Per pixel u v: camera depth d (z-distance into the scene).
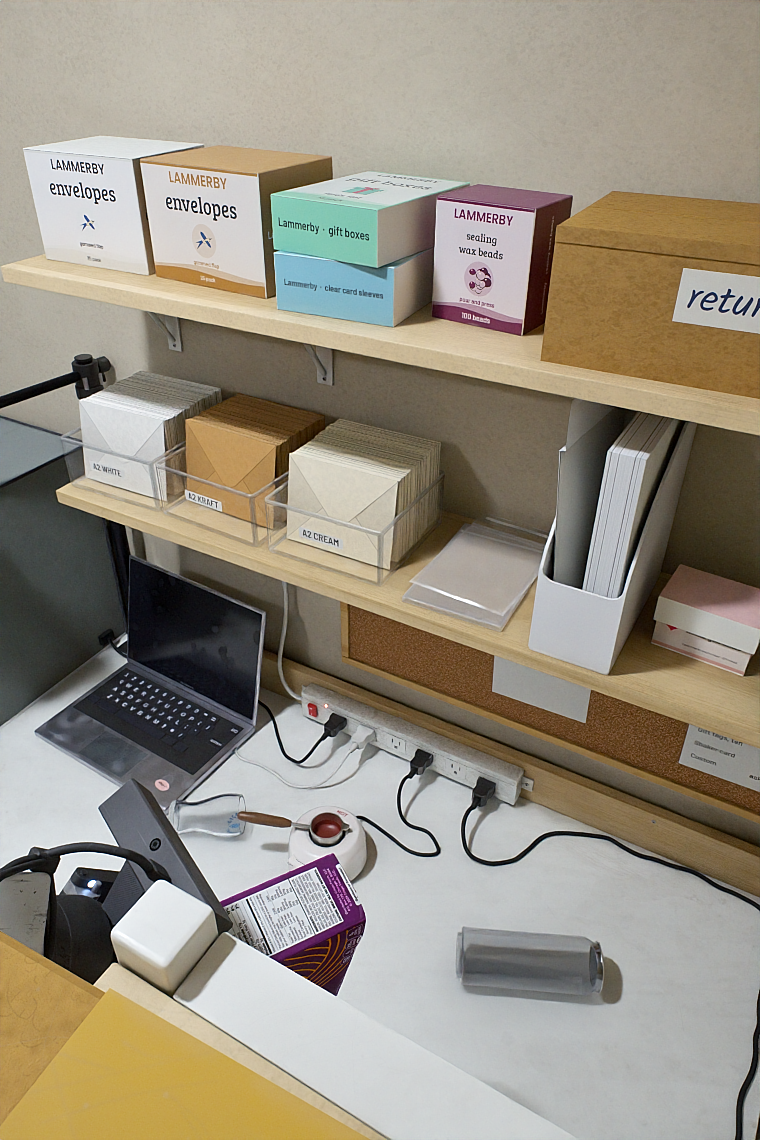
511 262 0.736
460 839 1.195
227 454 1.045
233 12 0.907
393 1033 0.247
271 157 0.871
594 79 0.764
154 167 0.858
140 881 0.510
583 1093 0.916
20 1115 0.119
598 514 0.752
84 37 1.020
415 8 0.812
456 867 1.156
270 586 1.360
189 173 0.837
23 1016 0.131
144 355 1.242
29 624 1.363
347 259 0.766
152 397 1.122
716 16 0.696
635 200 0.730
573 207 0.829
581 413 0.758
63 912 0.496
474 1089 0.234
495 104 0.818
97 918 0.510
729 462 0.877
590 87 0.769
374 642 1.285
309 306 0.813
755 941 1.064
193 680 1.408
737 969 1.034
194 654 1.389
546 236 0.734
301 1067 0.239
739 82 0.710
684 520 0.935
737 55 0.702
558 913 1.097
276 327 0.811
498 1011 0.991
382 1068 0.239
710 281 0.617
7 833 1.204
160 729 1.354
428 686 1.272
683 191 0.773
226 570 1.398
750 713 0.783
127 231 0.918
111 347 1.270
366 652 1.306
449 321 0.800
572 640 0.826
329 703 1.337
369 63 0.860
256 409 1.093
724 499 0.899
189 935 0.260
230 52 0.932
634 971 1.031
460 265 0.767
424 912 1.099
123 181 0.886
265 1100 0.121
